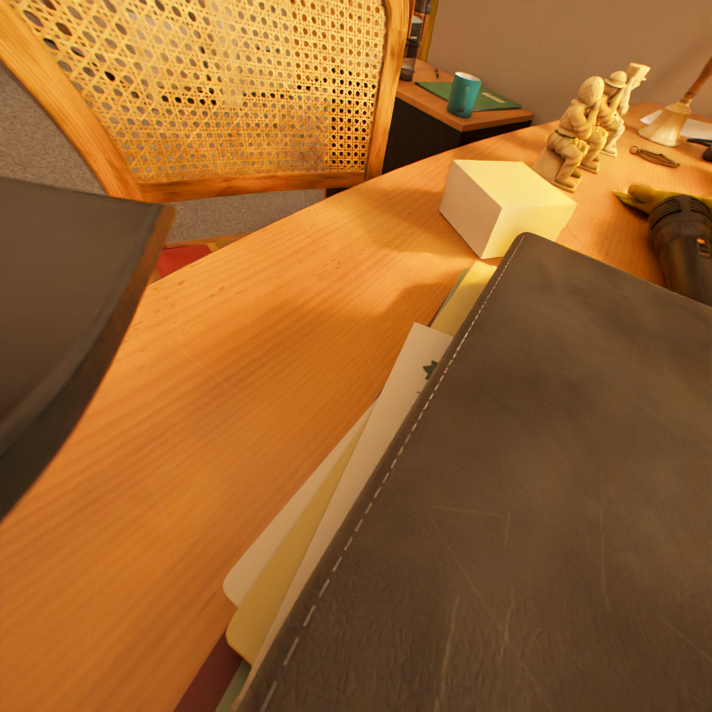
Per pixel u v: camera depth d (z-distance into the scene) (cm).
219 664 11.9
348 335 23.1
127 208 5.5
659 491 12.2
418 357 19.8
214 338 20.8
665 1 109.8
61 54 52.9
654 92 115.5
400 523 9.8
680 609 10.1
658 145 77.8
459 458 11.4
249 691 7.7
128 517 14.7
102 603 13.4
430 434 11.8
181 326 20.9
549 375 14.8
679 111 76.5
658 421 14.4
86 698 12.5
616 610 9.6
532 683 8.4
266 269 25.7
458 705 7.9
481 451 11.7
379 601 8.5
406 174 42.0
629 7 113.7
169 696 12.5
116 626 13.1
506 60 138.0
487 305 17.4
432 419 12.2
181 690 12.6
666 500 12.1
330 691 7.7
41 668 12.8
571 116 45.5
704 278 30.9
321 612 8.3
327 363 21.3
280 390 19.4
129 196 60.6
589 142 55.2
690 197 40.7
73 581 13.7
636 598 9.9
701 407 15.5
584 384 14.9
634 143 75.2
